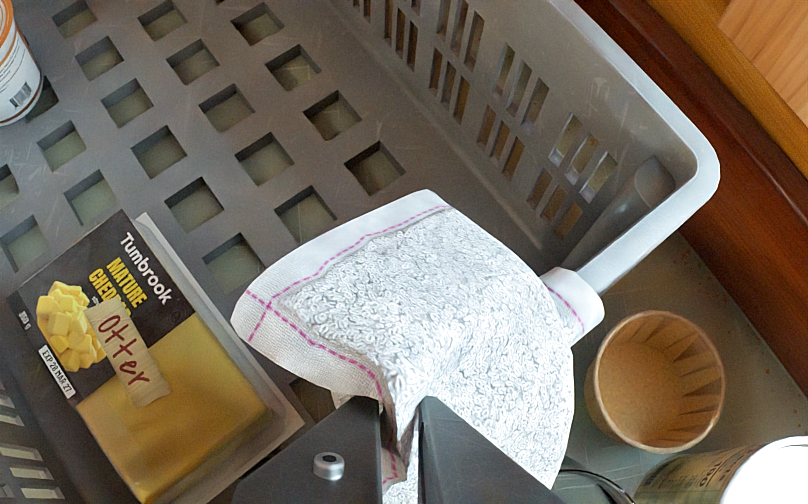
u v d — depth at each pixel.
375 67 0.419
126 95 0.416
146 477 0.295
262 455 0.339
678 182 0.245
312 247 0.183
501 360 0.182
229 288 0.380
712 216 0.368
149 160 0.404
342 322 0.161
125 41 0.417
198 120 0.401
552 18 0.253
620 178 0.280
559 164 0.320
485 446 0.145
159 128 0.398
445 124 0.399
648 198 0.245
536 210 0.366
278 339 0.162
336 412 0.152
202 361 0.315
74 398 0.304
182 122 0.400
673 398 0.373
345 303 0.166
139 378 0.309
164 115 0.401
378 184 0.406
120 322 0.318
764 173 0.314
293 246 0.378
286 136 0.400
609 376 0.375
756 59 0.277
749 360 0.383
